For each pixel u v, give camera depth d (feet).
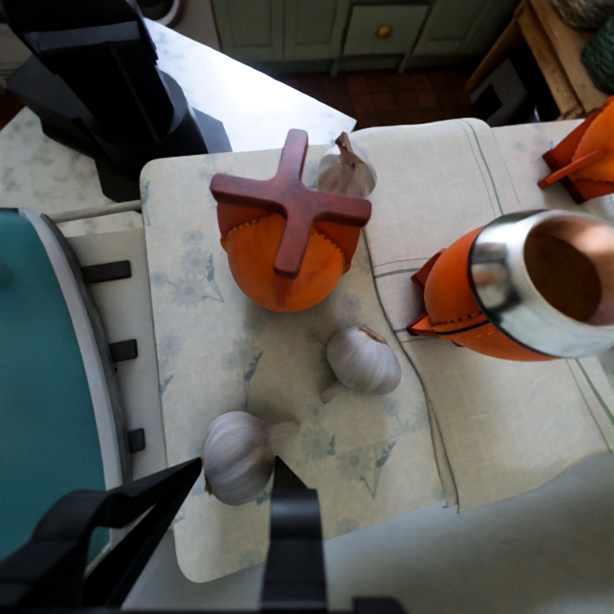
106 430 0.529
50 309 0.514
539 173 0.817
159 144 0.804
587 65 3.176
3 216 0.532
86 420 0.495
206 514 0.520
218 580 1.116
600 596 0.784
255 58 3.924
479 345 0.399
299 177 0.316
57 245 0.619
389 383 0.432
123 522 0.289
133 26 0.648
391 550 1.085
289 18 3.519
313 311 0.636
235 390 0.577
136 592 1.142
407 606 0.866
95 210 0.696
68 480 0.432
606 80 3.065
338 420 0.588
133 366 0.624
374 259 0.678
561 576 0.859
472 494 0.588
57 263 0.582
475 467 0.591
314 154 0.736
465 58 4.839
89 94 0.716
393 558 1.048
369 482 0.567
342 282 0.662
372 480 0.569
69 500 0.267
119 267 0.659
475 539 1.055
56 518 0.251
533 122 3.941
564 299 0.436
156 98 0.785
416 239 0.707
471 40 4.348
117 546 0.323
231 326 0.606
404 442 0.594
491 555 0.977
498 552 0.983
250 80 1.219
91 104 0.741
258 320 0.616
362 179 0.577
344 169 0.570
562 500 1.154
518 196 0.788
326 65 4.432
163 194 0.658
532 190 0.799
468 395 0.629
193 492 0.526
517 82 4.039
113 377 0.586
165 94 0.783
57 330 0.509
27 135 1.034
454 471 0.583
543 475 0.620
